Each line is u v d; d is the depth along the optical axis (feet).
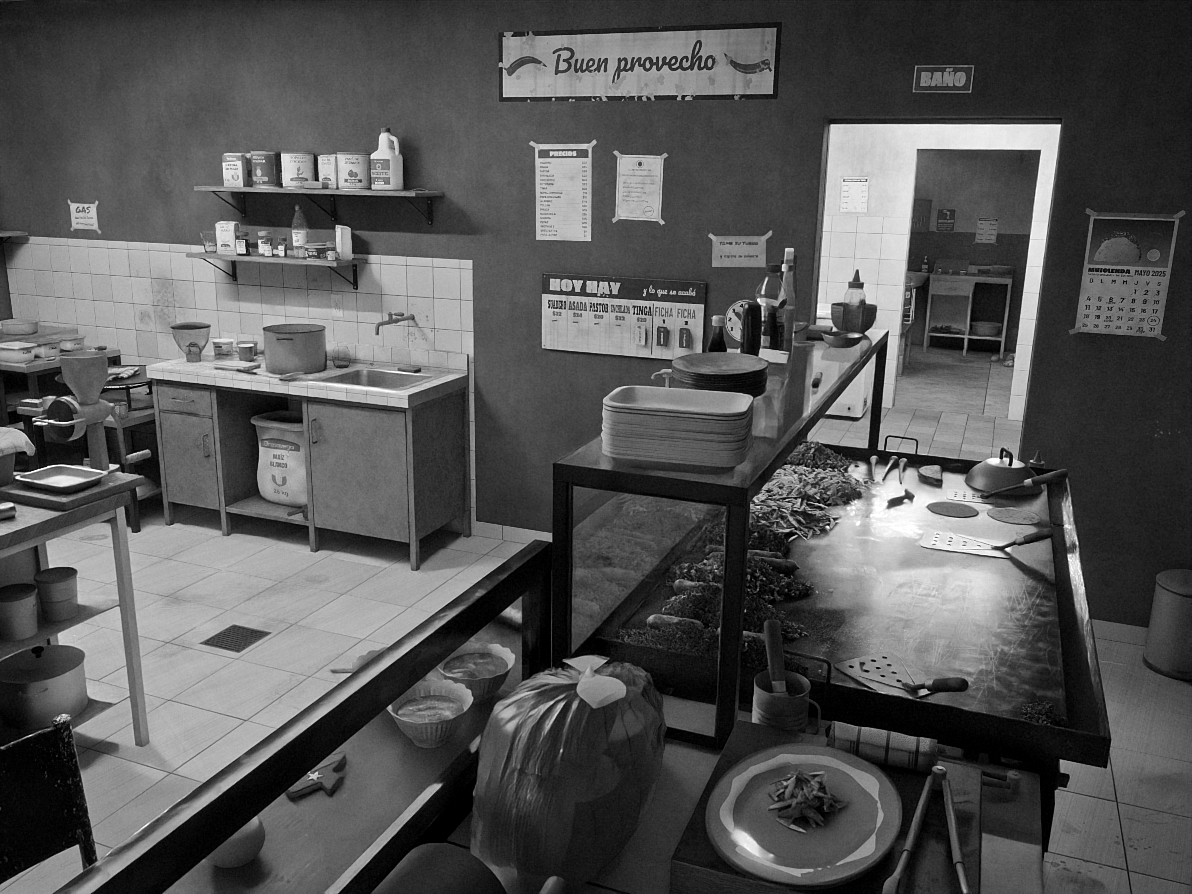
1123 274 12.641
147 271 18.602
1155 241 12.431
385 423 15.207
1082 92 12.361
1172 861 9.247
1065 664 6.018
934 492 9.225
